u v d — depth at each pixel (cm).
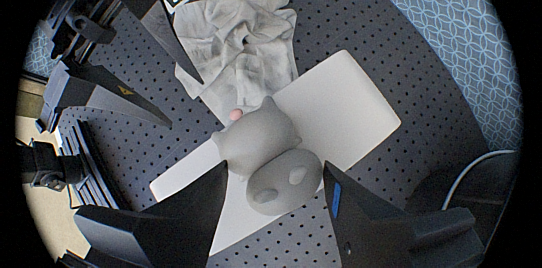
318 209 37.3
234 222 13.9
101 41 10.8
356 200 8.2
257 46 38.9
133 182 39.6
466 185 20.7
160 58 41.4
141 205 39.1
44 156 24.1
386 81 38.4
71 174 31.6
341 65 14.9
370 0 39.9
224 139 12.6
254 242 37.4
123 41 42.6
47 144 26.0
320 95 14.7
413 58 38.4
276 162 11.5
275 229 37.4
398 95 38.0
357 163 37.5
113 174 40.1
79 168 34.3
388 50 38.8
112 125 41.0
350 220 8.4
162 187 14.7
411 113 37.6
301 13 40.4
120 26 43.2
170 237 6.4
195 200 8.3
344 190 9.1
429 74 37.9
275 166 11.3
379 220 6.4
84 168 35.9
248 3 34.1
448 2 25.7
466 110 36.6
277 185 10.8
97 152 39.5
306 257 36.6
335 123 14.3
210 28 41.1
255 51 39.7
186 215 7.5
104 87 11.0
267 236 37.4
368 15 39.6
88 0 9.0
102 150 40.7
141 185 39.5
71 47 9.2
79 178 34.3
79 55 10.5
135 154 40.1
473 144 35.8
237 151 12.0
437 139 36.7
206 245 9.2
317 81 14.9
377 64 38.7
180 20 41.8
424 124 37.2
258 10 35.2
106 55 42.7
